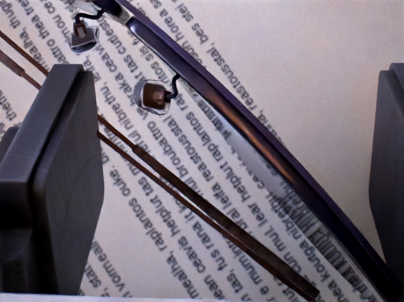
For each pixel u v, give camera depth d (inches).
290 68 6.63
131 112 6.55
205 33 6.73
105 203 6.34
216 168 6.40
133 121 6.52
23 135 4.13
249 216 6.29
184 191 5.26
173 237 6.25
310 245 6.22
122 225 6.29
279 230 6.26
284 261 5.90
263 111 6.53
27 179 3.71
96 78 6.63
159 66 6.65
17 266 3.60
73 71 4.90
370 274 4.12
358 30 6.71
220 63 6.65
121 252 6.23
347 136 6.46
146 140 6.48
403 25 6.72
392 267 4.44
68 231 4.28
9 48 6.72
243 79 6.61
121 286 6.15
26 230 3.79
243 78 6.61
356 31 6.71
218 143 6.46
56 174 4.01
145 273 6.18
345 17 6.75
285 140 6.46
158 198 6.34
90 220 4.94
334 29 6.72
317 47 6.68
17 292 3.64
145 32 4.37
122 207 6.33
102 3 4.45
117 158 6.44
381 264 4.07
